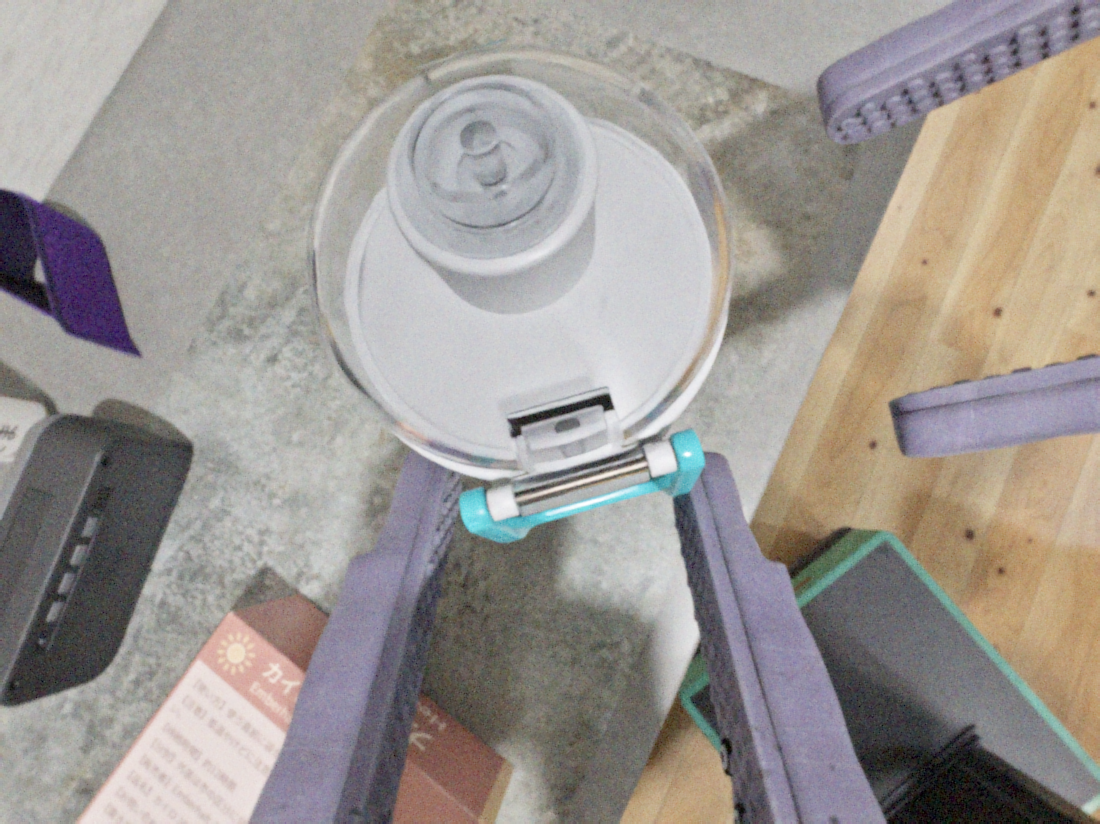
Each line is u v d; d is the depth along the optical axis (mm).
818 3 354
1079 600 1077
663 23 361
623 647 301
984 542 1107
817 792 79
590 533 312
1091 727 1041
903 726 850
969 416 103
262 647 257
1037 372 98
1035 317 1169
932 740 844
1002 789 729
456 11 374
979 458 1133
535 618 307
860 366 1182
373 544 321
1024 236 1198
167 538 331
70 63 363
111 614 308
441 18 374
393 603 105
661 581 304
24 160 363
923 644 866
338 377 339
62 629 282
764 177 337
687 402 105
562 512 145
